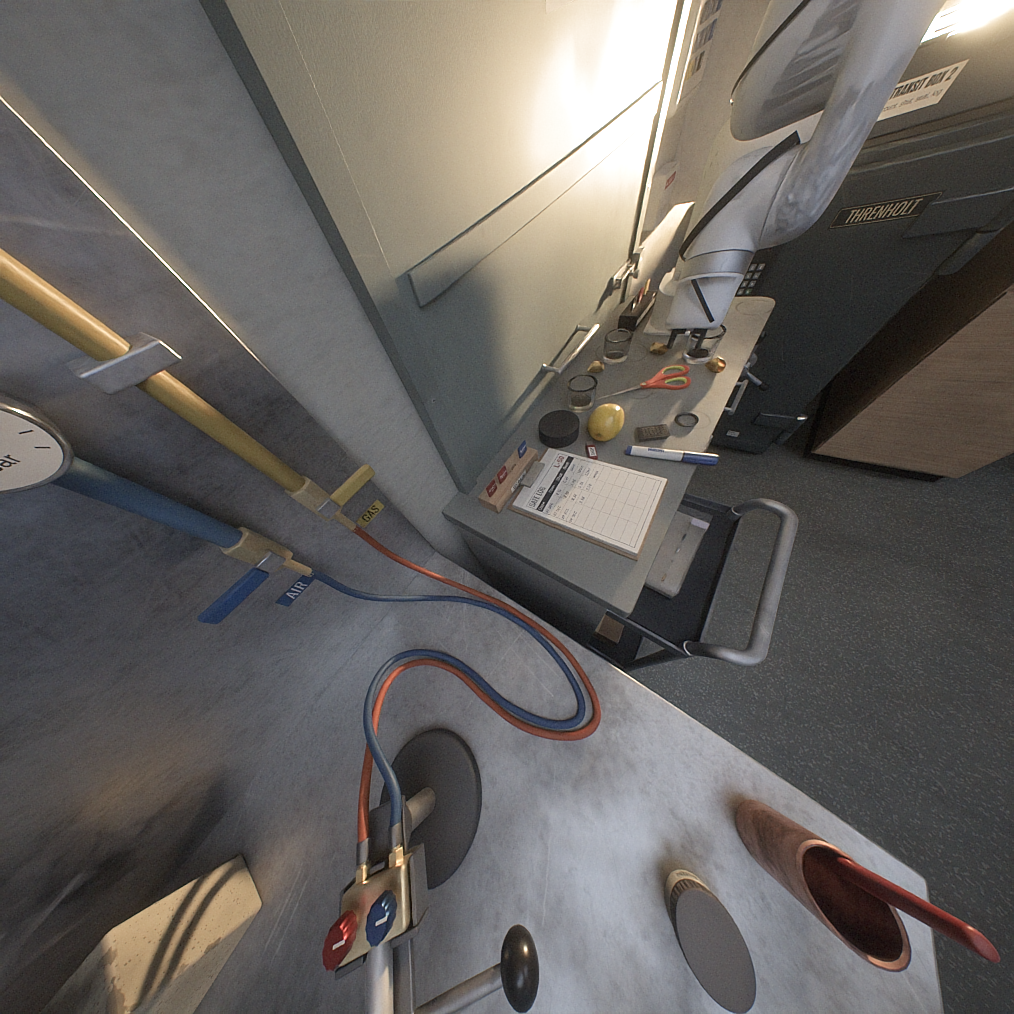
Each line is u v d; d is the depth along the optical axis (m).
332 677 0.440
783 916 0.266
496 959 0.282
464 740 0.370
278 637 0.336
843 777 0.887
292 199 0.219
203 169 0.187
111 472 0.192
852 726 0.935
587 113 0.408
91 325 0.150
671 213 0.874
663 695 1.051
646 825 0.303
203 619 0.221
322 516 0.284
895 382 1.067
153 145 0.173
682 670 1.079
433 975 0.286
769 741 0.945
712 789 0.307
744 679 1.034
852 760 0.900
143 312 0.178
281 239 0.221
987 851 0.803
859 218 0.849
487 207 0.333
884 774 0.880
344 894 0.230
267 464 0.228
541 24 0.310
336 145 0.210
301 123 0.195
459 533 0.608
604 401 0.591
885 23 0.268
